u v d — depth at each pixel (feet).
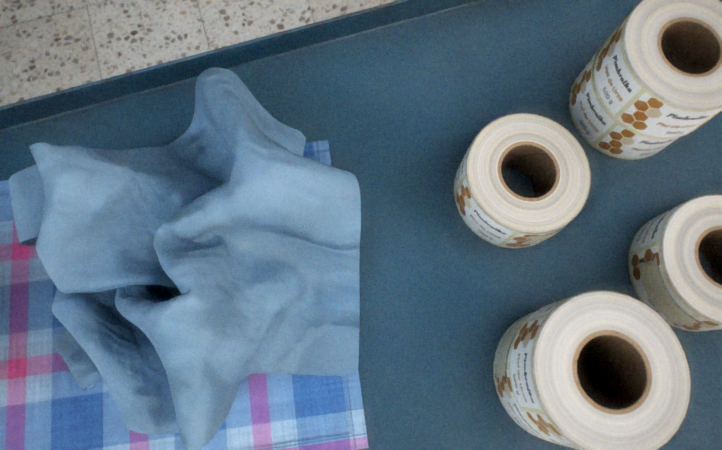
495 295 1.323
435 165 1.412
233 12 4.810
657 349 0.996
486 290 1.326
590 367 1.223
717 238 1.270
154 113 1.445
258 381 1.257
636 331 1.004
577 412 0.965
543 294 1.325
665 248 1.203
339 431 1.230
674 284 1.182
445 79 1.480
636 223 1.375
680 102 1.131
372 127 1.440
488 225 1.263
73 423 1.229
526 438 1.236
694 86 1.142
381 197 1.388
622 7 1.547
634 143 1.329
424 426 1.241
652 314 1.013
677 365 0.989
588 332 1.003
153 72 1.400
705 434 1.242
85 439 1.221
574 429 0.958
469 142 1.431
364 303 1.315
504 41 1.513
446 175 1.405
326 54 1.497
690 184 1.405
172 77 1.444
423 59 1.496
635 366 1.021
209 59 1.421
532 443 1.234
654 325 1.008
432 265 1.342
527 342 1.040
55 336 1.280
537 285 1.331
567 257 1.350
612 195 1.395
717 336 1.302
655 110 1.174
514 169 1.412
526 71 1.489
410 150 1.423
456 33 1.519
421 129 1.439
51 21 4.768
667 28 1.194
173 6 4.821
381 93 1.467
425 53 1.501
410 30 1.520
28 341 1.277
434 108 1.456
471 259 1.347
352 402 1.247
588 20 1.534
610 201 1.391
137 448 1.217
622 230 1.370
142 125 1.435
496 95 1.468
